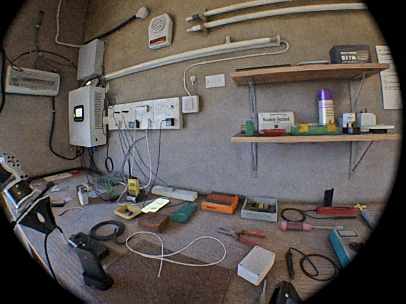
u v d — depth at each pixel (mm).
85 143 1068
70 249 389
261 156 738
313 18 608
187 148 902
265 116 667
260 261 337
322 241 390
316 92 628
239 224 566
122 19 1122
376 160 511
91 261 277
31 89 922
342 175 580
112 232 513
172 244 470
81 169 1292
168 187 846
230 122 799
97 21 1272
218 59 815
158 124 928
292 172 679
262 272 301
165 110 908
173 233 530
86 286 270
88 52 1183
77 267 326
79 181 1015
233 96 790
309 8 575
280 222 541
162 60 905
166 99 902
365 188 529
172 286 304
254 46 720
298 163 667
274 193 712
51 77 1051
